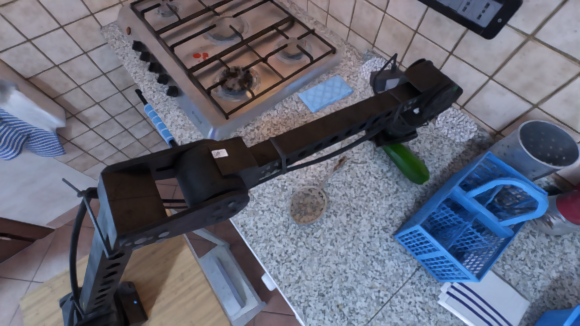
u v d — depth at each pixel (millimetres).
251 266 1329
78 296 408
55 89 940
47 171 1160
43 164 1124
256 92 705
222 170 263
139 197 240
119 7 887
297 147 312
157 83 764
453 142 653
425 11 585
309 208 578
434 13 569
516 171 482
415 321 478
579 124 478
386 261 526
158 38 809
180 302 578
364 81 753
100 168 1332
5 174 1049
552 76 469
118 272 318
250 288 1165
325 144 343
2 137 858
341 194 594
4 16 728
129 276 605
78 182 1314
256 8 878
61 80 931
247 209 582
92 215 240
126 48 838
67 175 1242
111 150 1296
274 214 575
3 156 867
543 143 519
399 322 477
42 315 571
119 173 244
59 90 951
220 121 650
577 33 412
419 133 667
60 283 600
